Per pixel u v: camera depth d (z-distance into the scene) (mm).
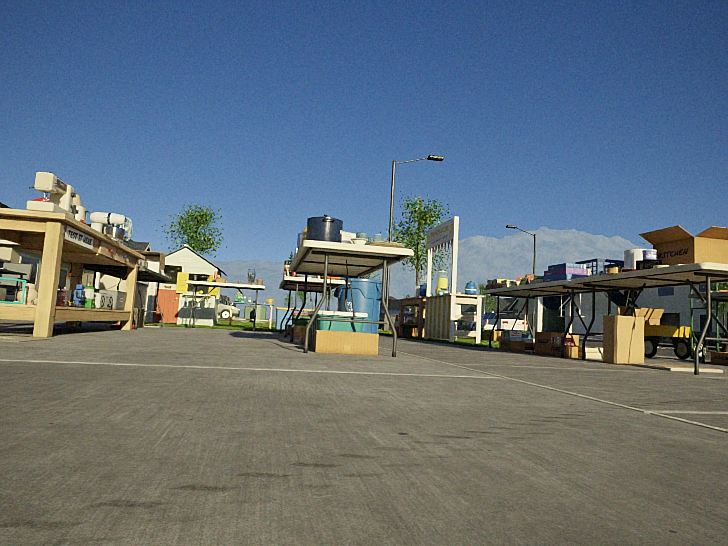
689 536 545
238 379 1705
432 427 1065
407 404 1362
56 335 3761
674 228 3671
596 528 553
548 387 1997
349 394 1492
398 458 800
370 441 906
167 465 695
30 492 566
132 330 5605
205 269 9521
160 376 1668
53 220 3500
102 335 4139
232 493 599
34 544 443
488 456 845
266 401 1282
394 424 1075
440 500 615
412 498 617
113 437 832
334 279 6237
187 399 1245
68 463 679
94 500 553
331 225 3360
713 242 3663
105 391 1298
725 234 3610
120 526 490
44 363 1861
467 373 2446
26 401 1103
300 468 716
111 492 580
